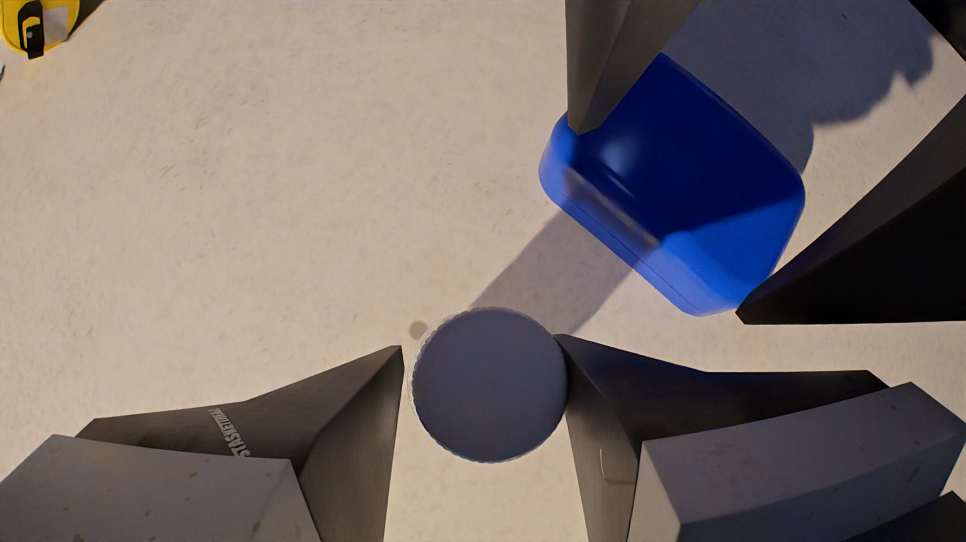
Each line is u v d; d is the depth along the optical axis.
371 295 0.164
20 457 0.138
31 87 0.177
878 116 0.199
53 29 0.171
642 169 0.141
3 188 0.164
